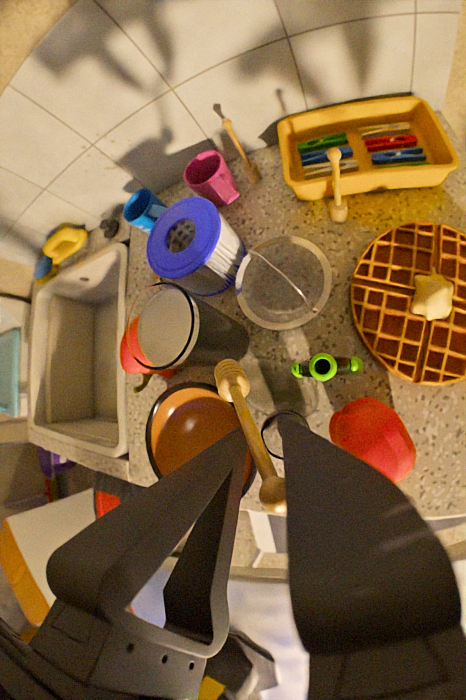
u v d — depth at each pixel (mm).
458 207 195
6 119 199
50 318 626
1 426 1556
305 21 133
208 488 66
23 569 791
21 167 289
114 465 390
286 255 291
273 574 288
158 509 50
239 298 289
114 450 387
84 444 429
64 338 653
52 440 499
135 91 216
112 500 892
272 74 202
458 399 187
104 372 711
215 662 232
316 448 54
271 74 202
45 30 115
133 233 430
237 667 225
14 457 1599
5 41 106
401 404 215
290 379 273
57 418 601
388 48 140
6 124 206
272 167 312
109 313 729
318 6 114
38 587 748
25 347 835
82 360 703
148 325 213
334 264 263
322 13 121
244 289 312
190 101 240
